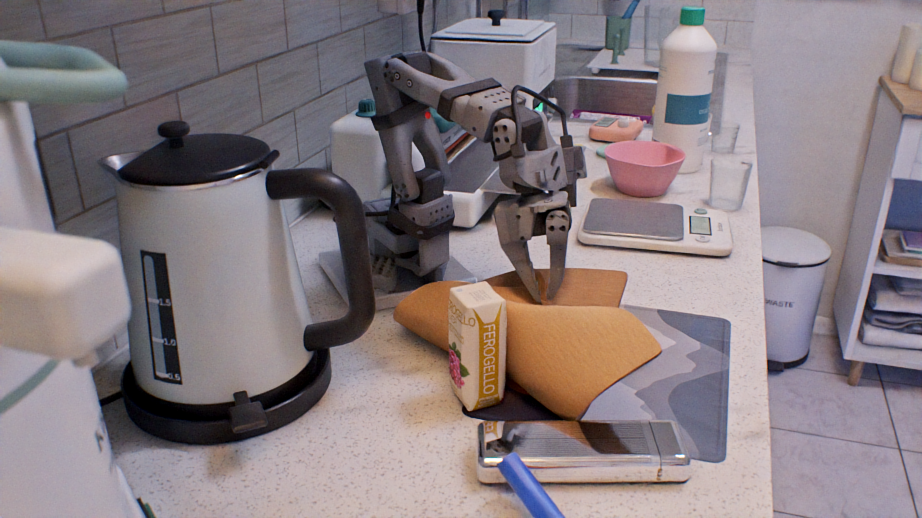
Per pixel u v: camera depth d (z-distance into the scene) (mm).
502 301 619
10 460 327
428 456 604
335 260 894
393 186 801
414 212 767
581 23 2334
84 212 679
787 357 2293
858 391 2201
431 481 578
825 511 1770
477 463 566
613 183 1172
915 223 2241
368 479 580
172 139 593
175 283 577
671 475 565
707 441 615
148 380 620
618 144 1161
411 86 705
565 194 694
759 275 886
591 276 733
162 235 565
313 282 879
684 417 644
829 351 2397
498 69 1255
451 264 882
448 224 795
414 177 757
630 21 2069
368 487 572
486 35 1257
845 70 2167
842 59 2157
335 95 1104
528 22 1352
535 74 1267
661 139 1200
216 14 820
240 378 612
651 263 917
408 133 754
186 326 589
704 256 933
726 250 918
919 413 2101
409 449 612
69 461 363
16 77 305
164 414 630
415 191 758
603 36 2330
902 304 2105
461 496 563
